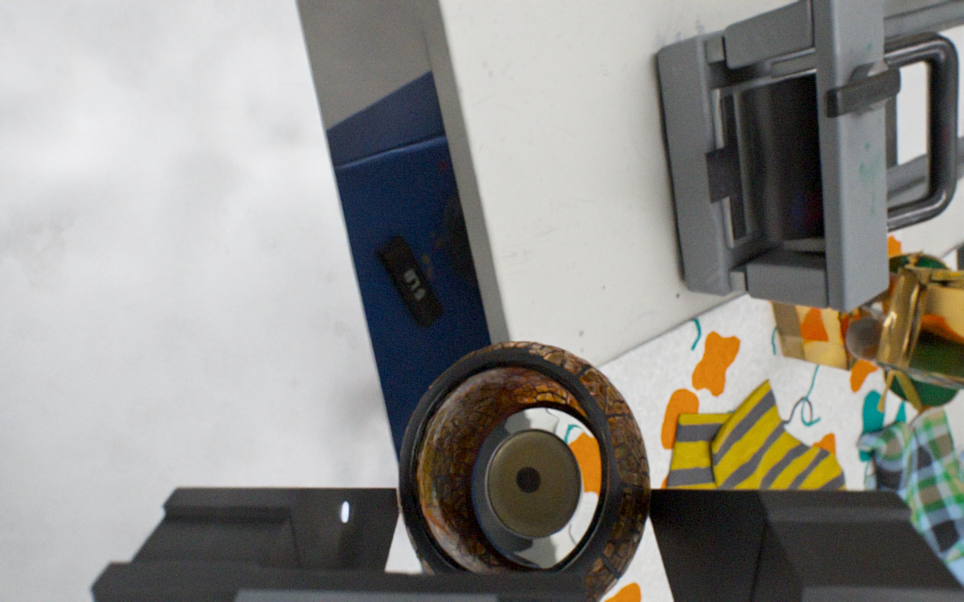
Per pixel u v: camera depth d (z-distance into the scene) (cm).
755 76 35.8
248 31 22.1
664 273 39.7
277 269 23.8
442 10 29.6
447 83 31.4
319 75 109.6
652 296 39.4
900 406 57.5
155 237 21.5
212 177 22.1
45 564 21.1
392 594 8.5
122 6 20.1
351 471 26.5
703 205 36.3
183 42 21.1
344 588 8.7
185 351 22.5
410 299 99.1
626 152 36.6
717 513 12.5
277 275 23.8
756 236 36.9
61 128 19.7
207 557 9.8
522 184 33.2
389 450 27.3
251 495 10.8
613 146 36.1
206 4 21.3
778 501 10.1
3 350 19.7
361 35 112.5
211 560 9.7
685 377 41.4
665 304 40.1
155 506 22.7
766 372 45.8
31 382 20.2
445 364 108.6
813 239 33.4
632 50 35.8
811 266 32.2
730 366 43.8
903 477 55.1
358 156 65.7
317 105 23.7
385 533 17.8
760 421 45.4
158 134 21.1
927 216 31.6
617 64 35.4
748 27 30.6
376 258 99.4
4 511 20.3
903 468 54.9
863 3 27.7
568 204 35.0
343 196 95.2
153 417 22.2
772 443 46.8
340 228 24.8
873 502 10.0
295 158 23.5
